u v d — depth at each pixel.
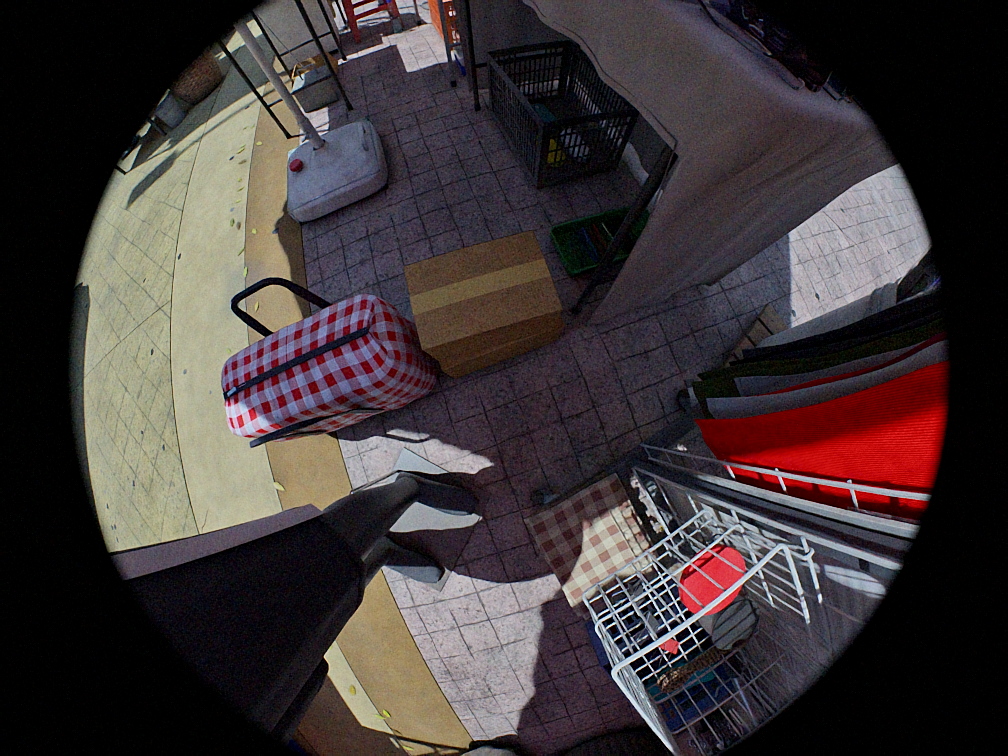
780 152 0.186
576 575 0.604
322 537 0.291
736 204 0.324
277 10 0.772
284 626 0.164
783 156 0.194
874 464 0.166
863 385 0.182
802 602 0.172
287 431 0.411
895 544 0.106
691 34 0.147
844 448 0.198
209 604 0.126
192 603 0.116
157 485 0.797
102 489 0.779
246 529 0.220
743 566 0.243
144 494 0.787
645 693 0.247
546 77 1.017
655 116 0.244
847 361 0.252
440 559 0.769
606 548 0.615
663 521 0.549
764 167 0.215
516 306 0.570
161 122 1.258
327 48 1.141
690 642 0.476
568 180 0.970
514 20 0.737
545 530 0.623
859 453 0.181
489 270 0.583
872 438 0.165
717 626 0.235
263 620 0.152
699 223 0.354
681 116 0.214
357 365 0.525
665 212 0.317
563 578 0.604
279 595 0.183
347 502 0.445
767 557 0.183
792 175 0.250
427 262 0.589
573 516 0.627
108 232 1.061
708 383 0.550
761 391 0.395
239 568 0.176
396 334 0.572
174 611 0.100
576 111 1.009
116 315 0.937
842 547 0.135
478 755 0.576
